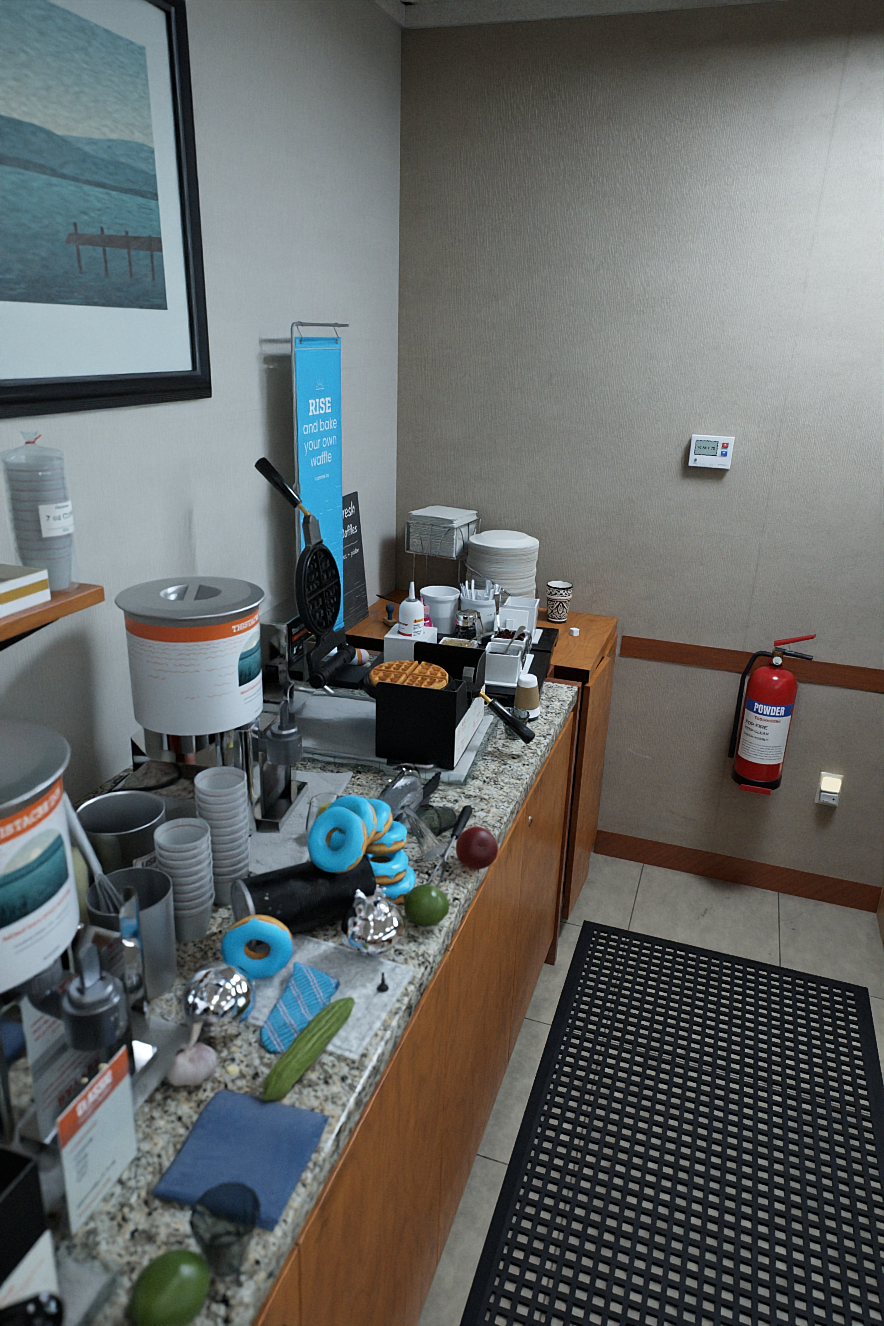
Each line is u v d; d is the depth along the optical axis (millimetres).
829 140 2350
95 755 1753
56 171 1447
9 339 1402
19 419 1456
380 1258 1324
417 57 2598
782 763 2802
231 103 1877
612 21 2419
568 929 2846
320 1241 1060
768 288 2500
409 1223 1462
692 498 2746
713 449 2654
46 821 969
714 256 2517
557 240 2633
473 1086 1810
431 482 3002
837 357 2500
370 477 2829
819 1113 2209
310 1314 1065
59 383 1493
